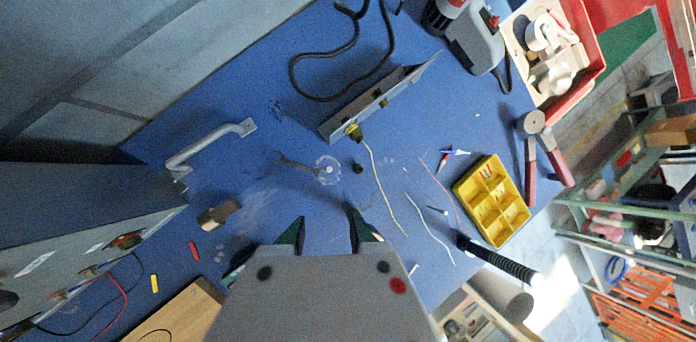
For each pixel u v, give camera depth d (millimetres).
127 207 186
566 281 1721
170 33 182
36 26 122
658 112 1382
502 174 336
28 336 245
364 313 54
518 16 490
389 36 284
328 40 270
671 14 415
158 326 258
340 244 310
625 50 1517
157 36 176
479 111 326
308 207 294
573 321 1816
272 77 263
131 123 235
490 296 1210
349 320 52
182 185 256
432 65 301
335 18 268
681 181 1878
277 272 66
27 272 137
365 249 94
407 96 300
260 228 285
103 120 207
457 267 356
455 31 270
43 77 145
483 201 346
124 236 199
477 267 365
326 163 291
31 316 205
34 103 154
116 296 260
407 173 315
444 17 256
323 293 60
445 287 357
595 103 1528
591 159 1593
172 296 273
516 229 346
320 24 266
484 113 328
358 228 119
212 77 250
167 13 168
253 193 277
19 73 134
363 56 281
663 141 1316
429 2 267
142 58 183
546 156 364
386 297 60
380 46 284
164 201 230
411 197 322
